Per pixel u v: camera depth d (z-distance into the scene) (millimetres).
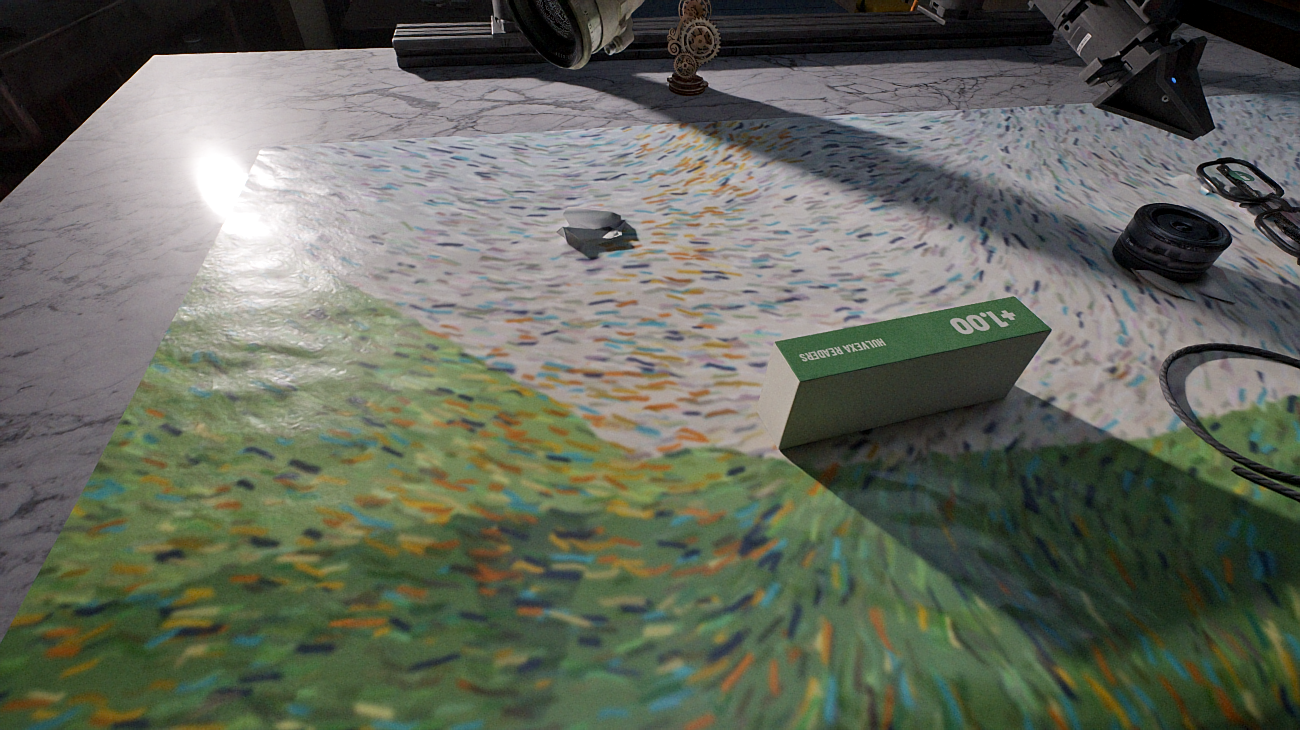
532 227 477
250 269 429
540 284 427
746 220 494
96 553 278
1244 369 388
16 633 252
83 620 257
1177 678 247
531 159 556
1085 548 292
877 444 336
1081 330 410
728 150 581
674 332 396
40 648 248
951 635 258
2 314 389
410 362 369
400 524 293
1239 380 381
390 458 319
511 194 512
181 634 254
